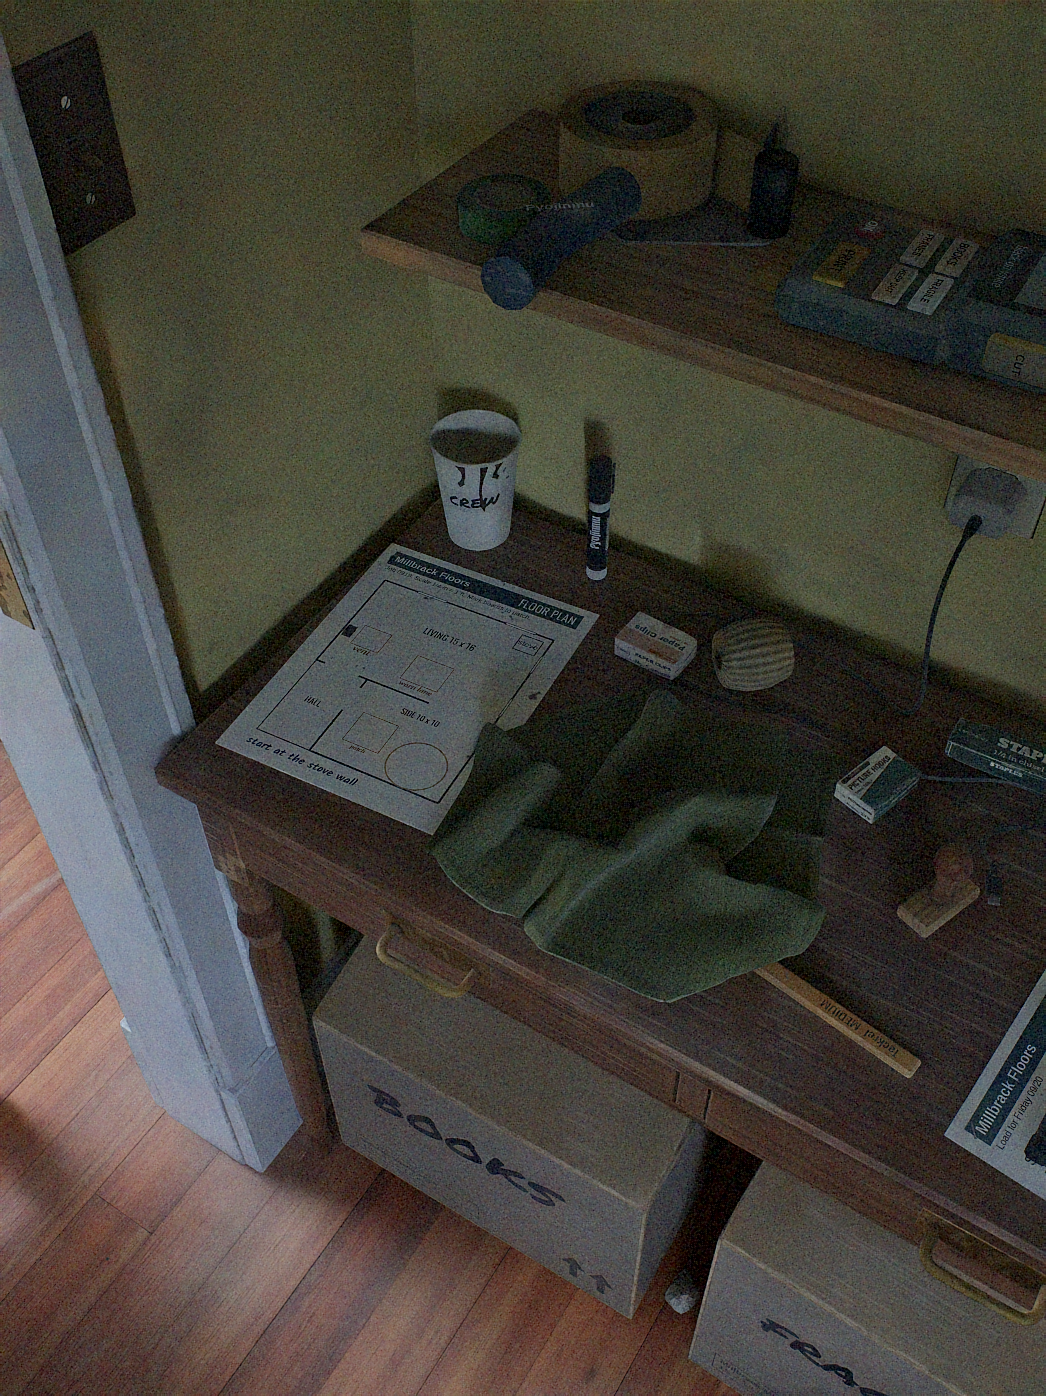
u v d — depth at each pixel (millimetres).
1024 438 758
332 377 1153
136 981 1392
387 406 1244
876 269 823
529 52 1016
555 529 1291
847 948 977
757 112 948
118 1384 1472
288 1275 1549
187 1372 1480
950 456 1040
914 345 795
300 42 960
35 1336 1506
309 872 1100
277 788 1080
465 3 1019
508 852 1031
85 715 1040
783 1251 1216
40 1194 1615
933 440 781
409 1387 1469
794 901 968
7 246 794
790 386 811
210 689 1181
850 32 879
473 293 1200
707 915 988
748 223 905
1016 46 830
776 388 817
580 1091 1350
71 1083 1711
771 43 912
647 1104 1335
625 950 971
